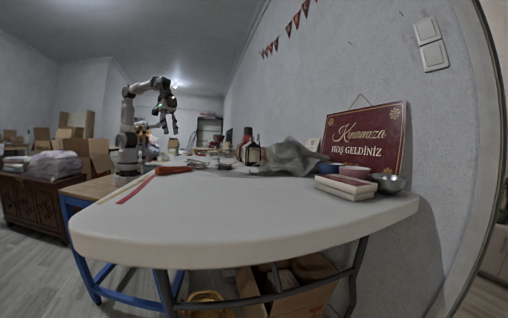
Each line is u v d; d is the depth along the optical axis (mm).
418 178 350
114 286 619
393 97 435
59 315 277
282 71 1299
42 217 690
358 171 423
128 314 477
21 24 789
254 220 240
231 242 181
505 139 130
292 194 378
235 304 282
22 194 622
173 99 576
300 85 1031
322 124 821
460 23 165
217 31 2285
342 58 655
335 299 574
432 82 296
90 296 474
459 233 201
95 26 1594
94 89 2648
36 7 729
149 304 491
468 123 208
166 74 3941
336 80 708
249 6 1733
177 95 5990
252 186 443
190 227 204
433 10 227
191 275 886
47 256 554
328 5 688
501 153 129
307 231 208
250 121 2281
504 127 132
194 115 6475
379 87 486
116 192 291
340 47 658
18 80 1244
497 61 124
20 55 1146
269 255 193
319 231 211
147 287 701
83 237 132
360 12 504
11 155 1261
